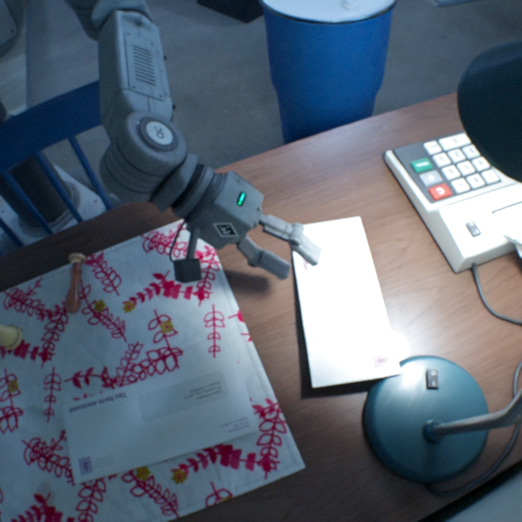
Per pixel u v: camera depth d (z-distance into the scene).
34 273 0.615
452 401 0.459
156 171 0.400
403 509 0.431
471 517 0.389
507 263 0.566
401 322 0.538
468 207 0.548
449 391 0.465
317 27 1.001
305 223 0.621
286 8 1.029
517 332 0.517
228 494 0.452
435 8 2.209
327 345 0.510
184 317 0.562
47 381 0.529
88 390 0.521
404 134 0.696
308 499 0.445
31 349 0.553
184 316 0.562
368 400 0.481
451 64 1.930
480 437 0.438
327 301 0.543
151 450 0.479
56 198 1.044
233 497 0.452
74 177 1.254
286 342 0.537
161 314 0.566
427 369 0.473
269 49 1.198
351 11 1.000
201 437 0.483
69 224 1.093
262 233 0.618
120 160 0.394
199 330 0.552
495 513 0.356
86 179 1.263
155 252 0.614
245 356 0.531
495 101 0.263
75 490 0.460
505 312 0.532
